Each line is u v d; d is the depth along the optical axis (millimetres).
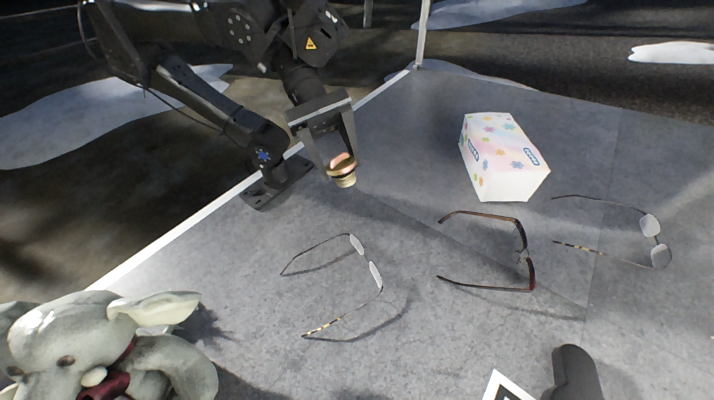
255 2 337
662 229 462
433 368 344
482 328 373
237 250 494
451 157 639
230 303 424
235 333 391
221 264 475
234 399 336
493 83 896
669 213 484
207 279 456
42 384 221
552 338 358
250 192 575
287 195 587
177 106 2643
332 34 326
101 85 2882
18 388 222
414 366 347
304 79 368
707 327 354
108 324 252
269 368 357
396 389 331
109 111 2492
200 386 295
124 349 275
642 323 363
